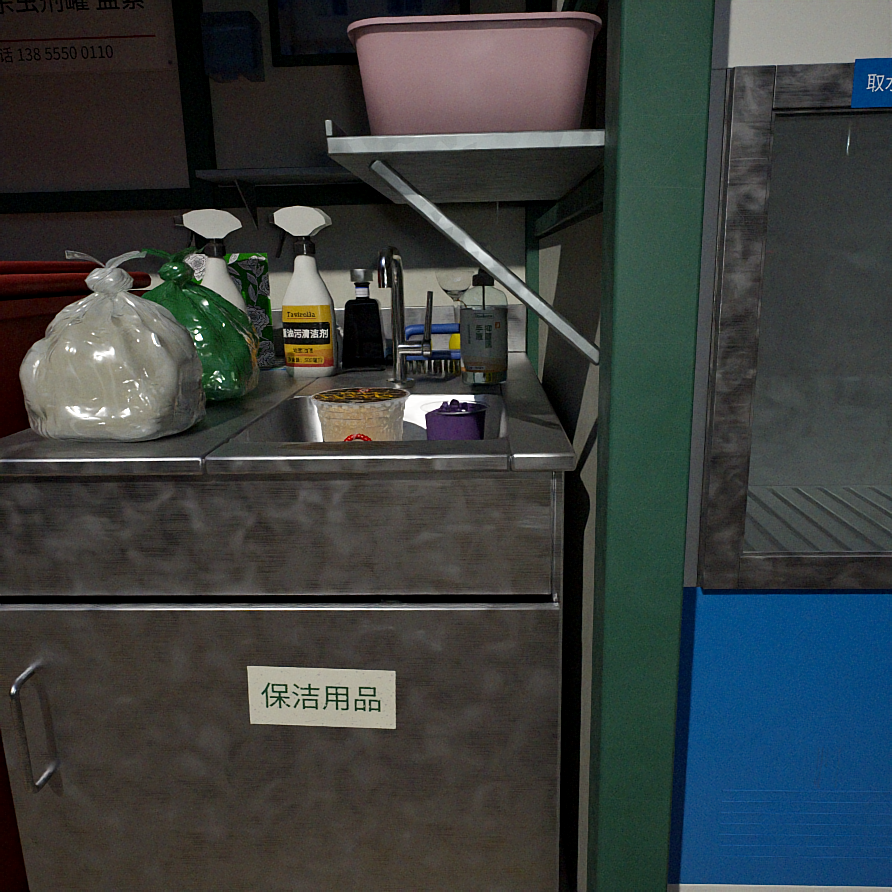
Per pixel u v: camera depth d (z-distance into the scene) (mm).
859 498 1367
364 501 779
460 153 581
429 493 774
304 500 782
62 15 1518
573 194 871
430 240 1596
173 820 861
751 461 1363
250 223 1604
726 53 849
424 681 807
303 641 802
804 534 1125
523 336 1584
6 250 1638
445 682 806
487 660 798
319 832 857
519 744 820
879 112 1068
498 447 770
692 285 522
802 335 1308
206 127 1530
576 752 996
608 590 577
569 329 634
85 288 1174
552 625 786
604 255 563
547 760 823
